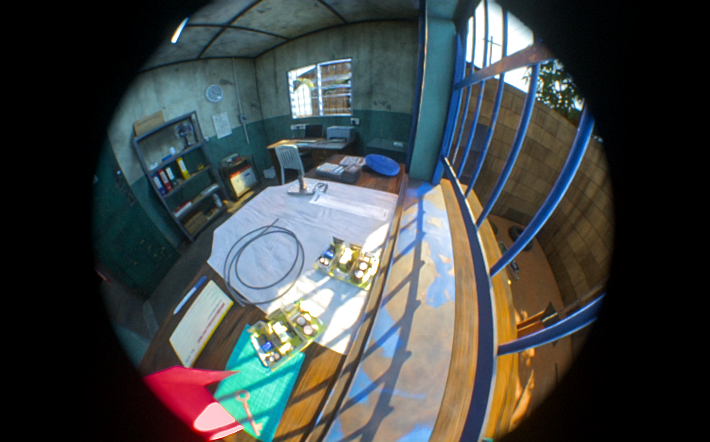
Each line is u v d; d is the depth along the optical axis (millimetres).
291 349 175
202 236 1605
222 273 285
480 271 155
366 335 212
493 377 55
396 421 99
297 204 487
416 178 639
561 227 949
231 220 427
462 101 1238
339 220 429
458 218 436
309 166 2806
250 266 308
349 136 1844
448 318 222
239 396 105
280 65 1551
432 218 436
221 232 384
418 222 422
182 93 803
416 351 186
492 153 1447
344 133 1836
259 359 166
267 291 267
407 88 1412
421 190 560
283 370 160
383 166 615
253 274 294
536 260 1194
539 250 1306
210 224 1798
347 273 280
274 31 861
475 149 1097
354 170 567
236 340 183
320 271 308
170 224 1271
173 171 1166
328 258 324
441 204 493
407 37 923
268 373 151
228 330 193
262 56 1437
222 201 2091
